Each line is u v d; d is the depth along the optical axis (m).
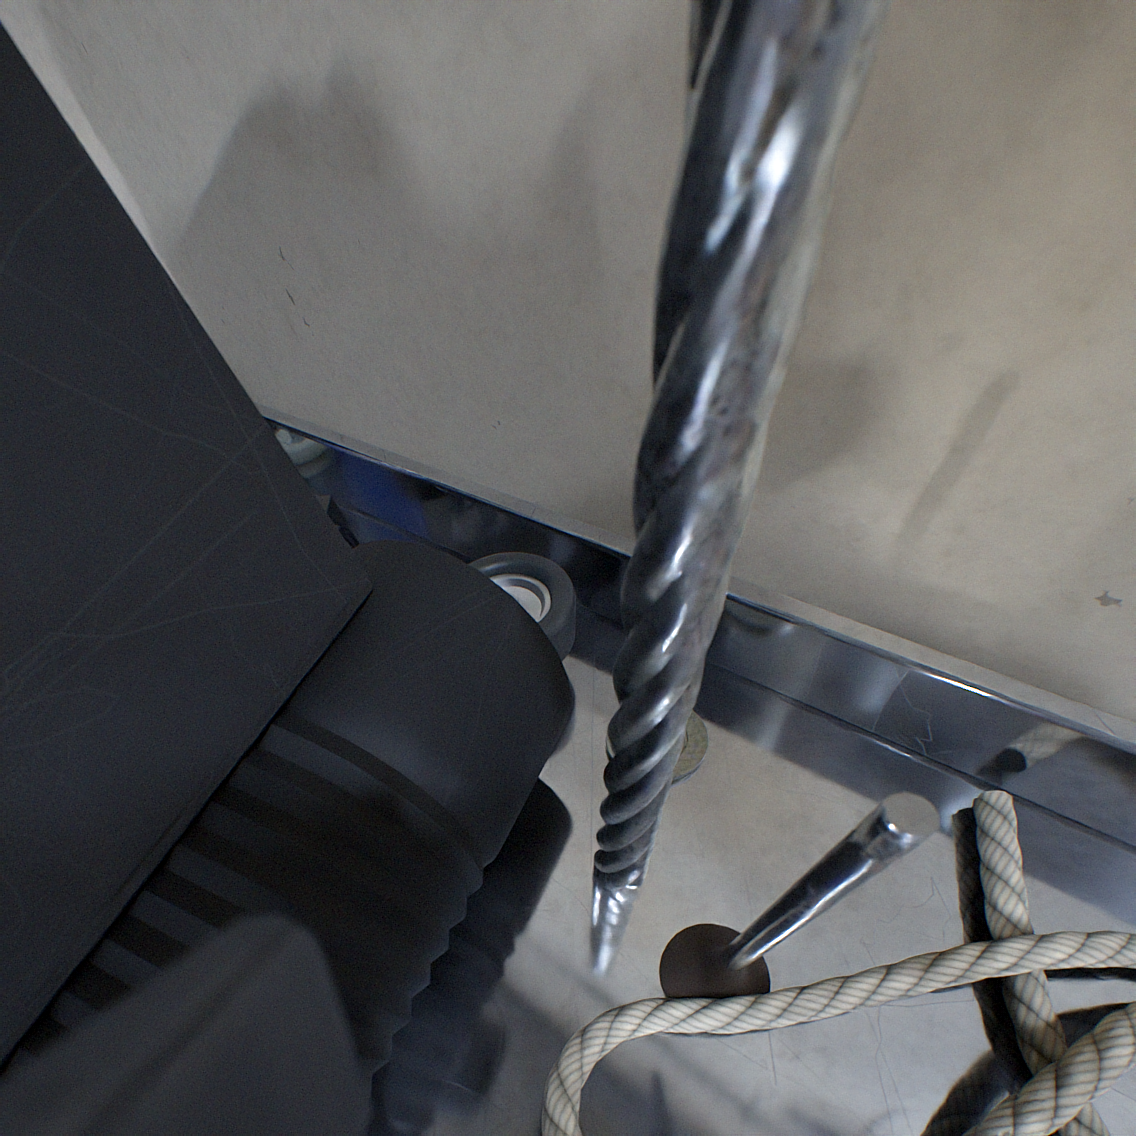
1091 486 0.165
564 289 0.215
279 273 0.297
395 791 0.133
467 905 0.212
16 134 0.078
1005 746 0.191
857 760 0.219
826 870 0.095
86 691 0.098
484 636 0.151
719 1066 0.176
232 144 0.257
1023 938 0.162
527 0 0.162
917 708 0.201
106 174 0.322
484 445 0.299
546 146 0.185
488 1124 0.177
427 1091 0.183
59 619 0.093
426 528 0.305
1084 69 0.118
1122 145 0.121
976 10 0.120
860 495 0.205
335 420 0.362
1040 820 0.199
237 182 0.271
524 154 0.190
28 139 0.079
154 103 0.266
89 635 0.097
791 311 0.055
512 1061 0.184
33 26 0.276
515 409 0.270
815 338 0.179
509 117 0.185
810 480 0.211
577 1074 0.163
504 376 0.260
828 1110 0.167
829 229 0.158
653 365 0.065
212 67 0.235
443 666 0.144
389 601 0.147
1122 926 0.180
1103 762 0.174
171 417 0.100
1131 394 0.147
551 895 0.209
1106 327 0.141
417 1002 0.197
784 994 0.169
